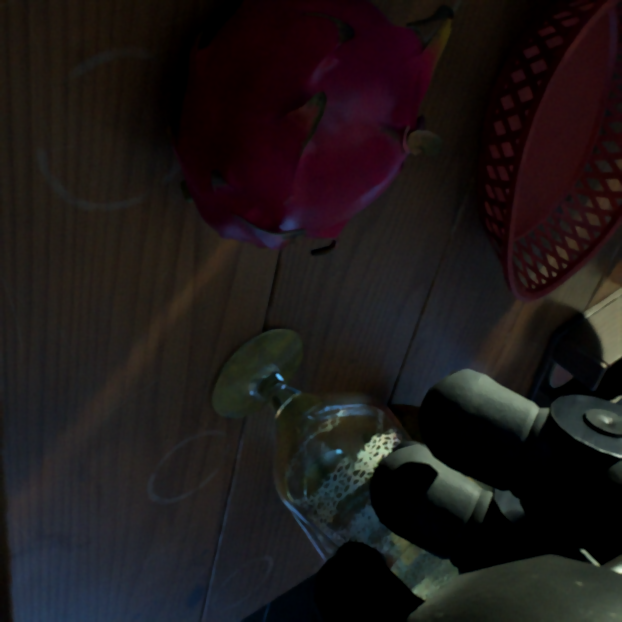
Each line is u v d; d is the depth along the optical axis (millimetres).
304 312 473
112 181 319
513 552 105
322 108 256
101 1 270
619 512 86
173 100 315
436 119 444
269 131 260
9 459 378
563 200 605
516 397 99
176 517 518
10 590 444
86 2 267
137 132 313
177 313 395
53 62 272
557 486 94
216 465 512
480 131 482
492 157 476
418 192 477
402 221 484
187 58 308
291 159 264
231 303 420
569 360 802
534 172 553
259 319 446
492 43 436
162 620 598
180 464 482
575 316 822
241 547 614
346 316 508
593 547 89
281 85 261
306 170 270
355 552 117
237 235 300
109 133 305
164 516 507
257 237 290
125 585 528
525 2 433
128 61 291
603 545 88
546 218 604
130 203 332
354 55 265
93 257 337
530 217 593
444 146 465
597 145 584
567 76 504
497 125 483
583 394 899
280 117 261
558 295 749
